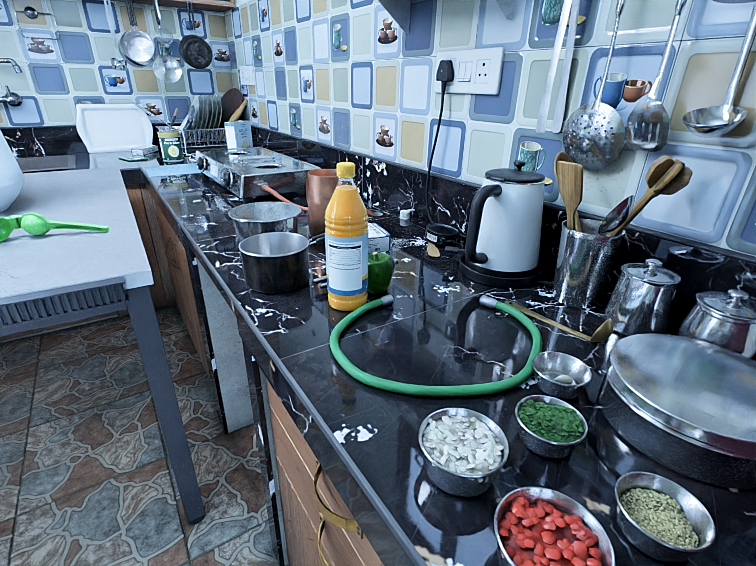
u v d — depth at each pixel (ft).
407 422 1.676
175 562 3.572
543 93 2.884
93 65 7.378
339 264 2.339
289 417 2.380
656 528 1.224
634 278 2.192
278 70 6.564
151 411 5.195
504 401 1.798
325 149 5.710
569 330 2.319
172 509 4.012
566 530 1.166
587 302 2.533
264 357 2.215
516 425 1.672
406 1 3.741
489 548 1.225
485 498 1.373
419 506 1.343
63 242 3.215
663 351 1.757
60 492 4.158
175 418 3.345
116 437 4.808
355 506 1.518
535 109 2.962
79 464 4.464
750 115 2.011
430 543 1.235
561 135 2.838
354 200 2.231
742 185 2.093
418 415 1.713
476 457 1.360
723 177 2.152
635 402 1.530
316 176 3.371
